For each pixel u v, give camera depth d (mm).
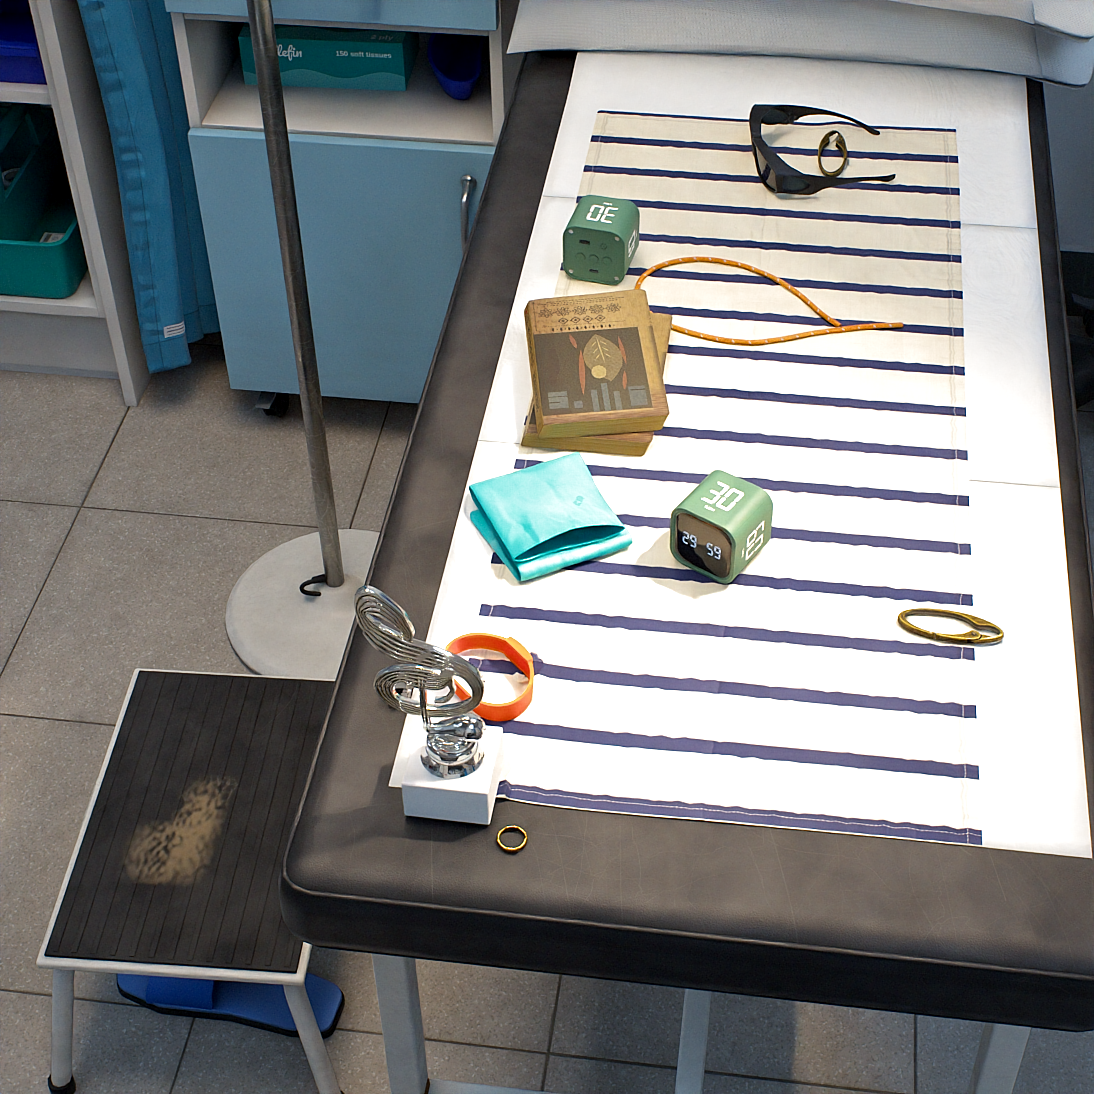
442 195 2430
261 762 2014
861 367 1645
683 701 1362
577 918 1235
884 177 1848
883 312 1703
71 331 2823
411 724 1350
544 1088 1981
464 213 2395
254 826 1952
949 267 1753
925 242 1783
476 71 2444
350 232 2491
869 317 1698
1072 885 1240
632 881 1247
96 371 2869
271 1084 1988
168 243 2587
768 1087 1977
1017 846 1263
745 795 1297
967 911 1226
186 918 1869
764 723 1345
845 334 1680
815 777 1308
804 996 1250
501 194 1857
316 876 1258
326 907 1258
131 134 2463
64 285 2723
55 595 2531
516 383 1636
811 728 1341
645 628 1416
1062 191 2811
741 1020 2037
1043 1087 1973
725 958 1230
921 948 1211
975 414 1597
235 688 2094
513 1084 1984
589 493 1500
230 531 2619
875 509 1510
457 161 2391
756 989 1251
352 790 1307
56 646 2462
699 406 1608
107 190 2621
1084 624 1419
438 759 1260
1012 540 1482
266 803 1973
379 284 2544
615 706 1359
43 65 2454
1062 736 1334
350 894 1252
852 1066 1994
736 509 1422
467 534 1496
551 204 1841
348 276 2542
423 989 2071
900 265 1756
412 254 2502
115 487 2691
